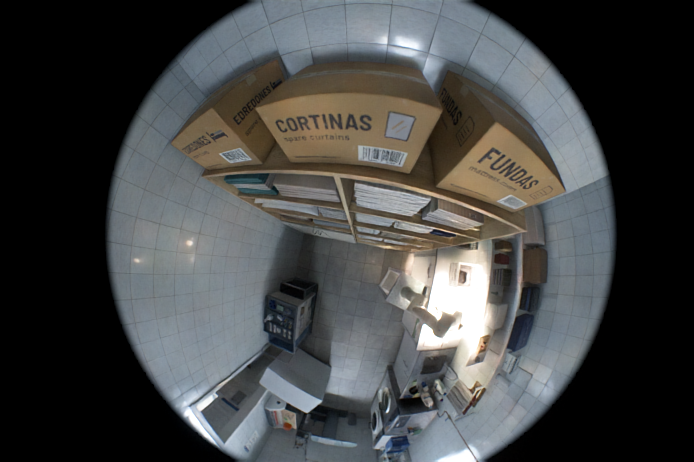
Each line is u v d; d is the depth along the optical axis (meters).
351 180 0.644
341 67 0.210
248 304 1.045
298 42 0.150
